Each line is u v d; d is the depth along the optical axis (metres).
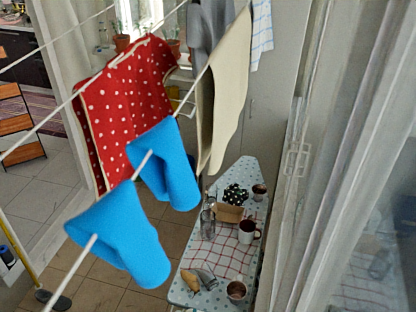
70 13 2.303
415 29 0.378
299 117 1.835
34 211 2.978
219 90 0.777
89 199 3.090
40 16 2.180
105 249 0.466
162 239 2.754
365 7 0.414
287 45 1.973
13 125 3.282
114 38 2.509
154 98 0.902
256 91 2.211
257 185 1.876
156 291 2.410
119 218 0.397
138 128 0.923
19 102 4.389
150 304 2.337
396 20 0.386
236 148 2.551
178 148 0.538
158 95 0.938
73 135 2.761
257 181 2.005
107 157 0.769
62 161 3.498
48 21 2.235
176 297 1.453
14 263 2.114
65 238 2.758
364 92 0.469
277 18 1.896
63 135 3.837
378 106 0.443
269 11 1.471
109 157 0.773
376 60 0.434
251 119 2.355
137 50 0.821
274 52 2.019
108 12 2.594
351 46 0.448
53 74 2.414
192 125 3.011
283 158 1.957
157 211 2.983
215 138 0.848
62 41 2.302
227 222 1.716
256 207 1.848
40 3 2.160
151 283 0.493
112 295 2.386
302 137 1.199
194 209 3.002
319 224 0.643
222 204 1.814
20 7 4.509
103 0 2.526
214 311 1.407
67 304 2.291
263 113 2.299
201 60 1.522
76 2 2.342
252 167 2.101
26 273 2.356
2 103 4.368
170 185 0.555
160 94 0.944
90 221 0.385
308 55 2.300
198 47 1.330
